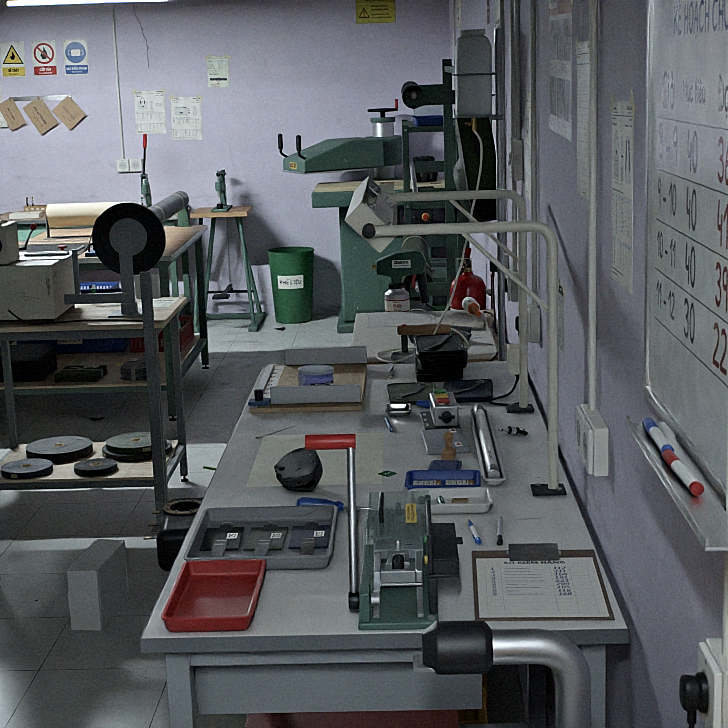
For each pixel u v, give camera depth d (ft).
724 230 4.832
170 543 14.336
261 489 9.640
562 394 10.244
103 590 14.323
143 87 30.938
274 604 7.571
